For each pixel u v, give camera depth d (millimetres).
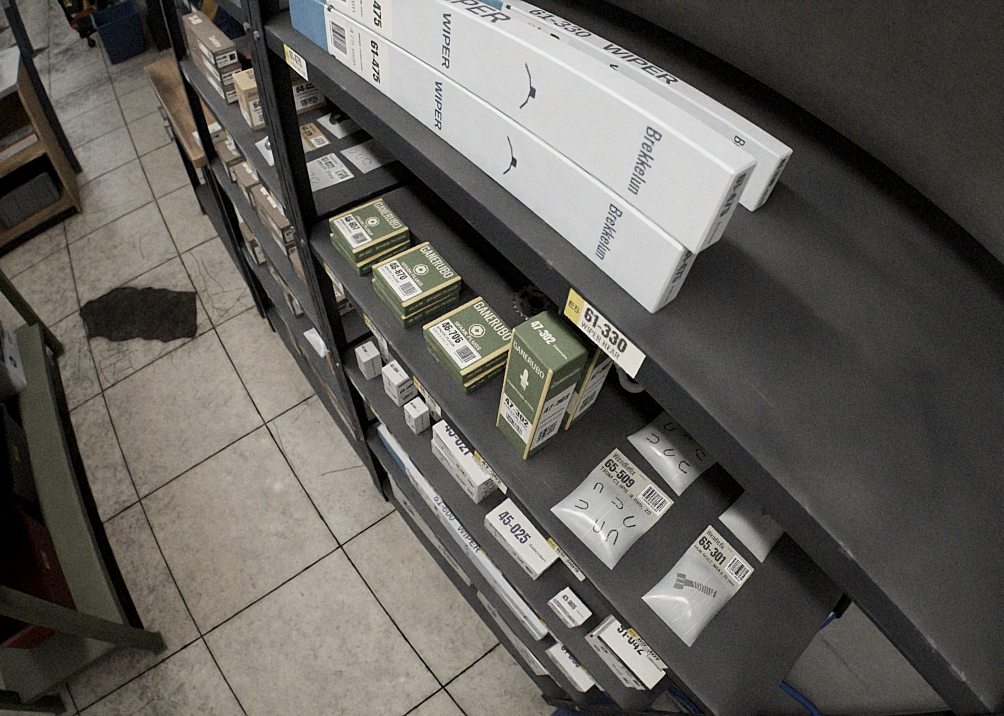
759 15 511
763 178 355
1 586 774
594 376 571
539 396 513
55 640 1160
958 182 430
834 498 248
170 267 2353
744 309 318
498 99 312
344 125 979
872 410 284
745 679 500
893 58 420
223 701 1364
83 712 1220
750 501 607
